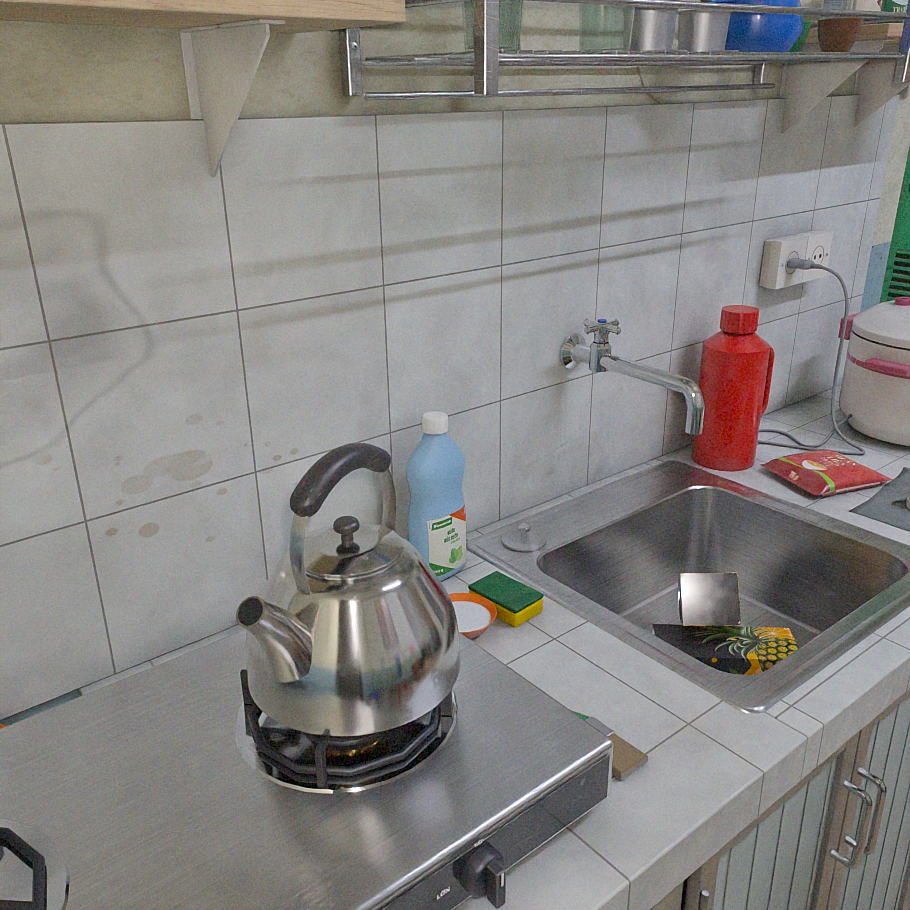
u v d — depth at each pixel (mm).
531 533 1304
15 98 797
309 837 687
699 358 1582
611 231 1334
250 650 763
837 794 1059
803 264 1583
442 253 1141
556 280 1290
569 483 1450
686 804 826
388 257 1089
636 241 1377
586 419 1429
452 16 1057
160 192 891
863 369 1612
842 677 999
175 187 899
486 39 799
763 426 1729
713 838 832
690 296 1509
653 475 1512
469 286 1187
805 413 1794
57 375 880
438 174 1100
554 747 776
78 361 889
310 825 698
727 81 1416
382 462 773
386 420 1163
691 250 1473
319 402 1087
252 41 783
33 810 719
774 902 1047
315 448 1104
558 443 1402
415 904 662
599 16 1204
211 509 1035
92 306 881
